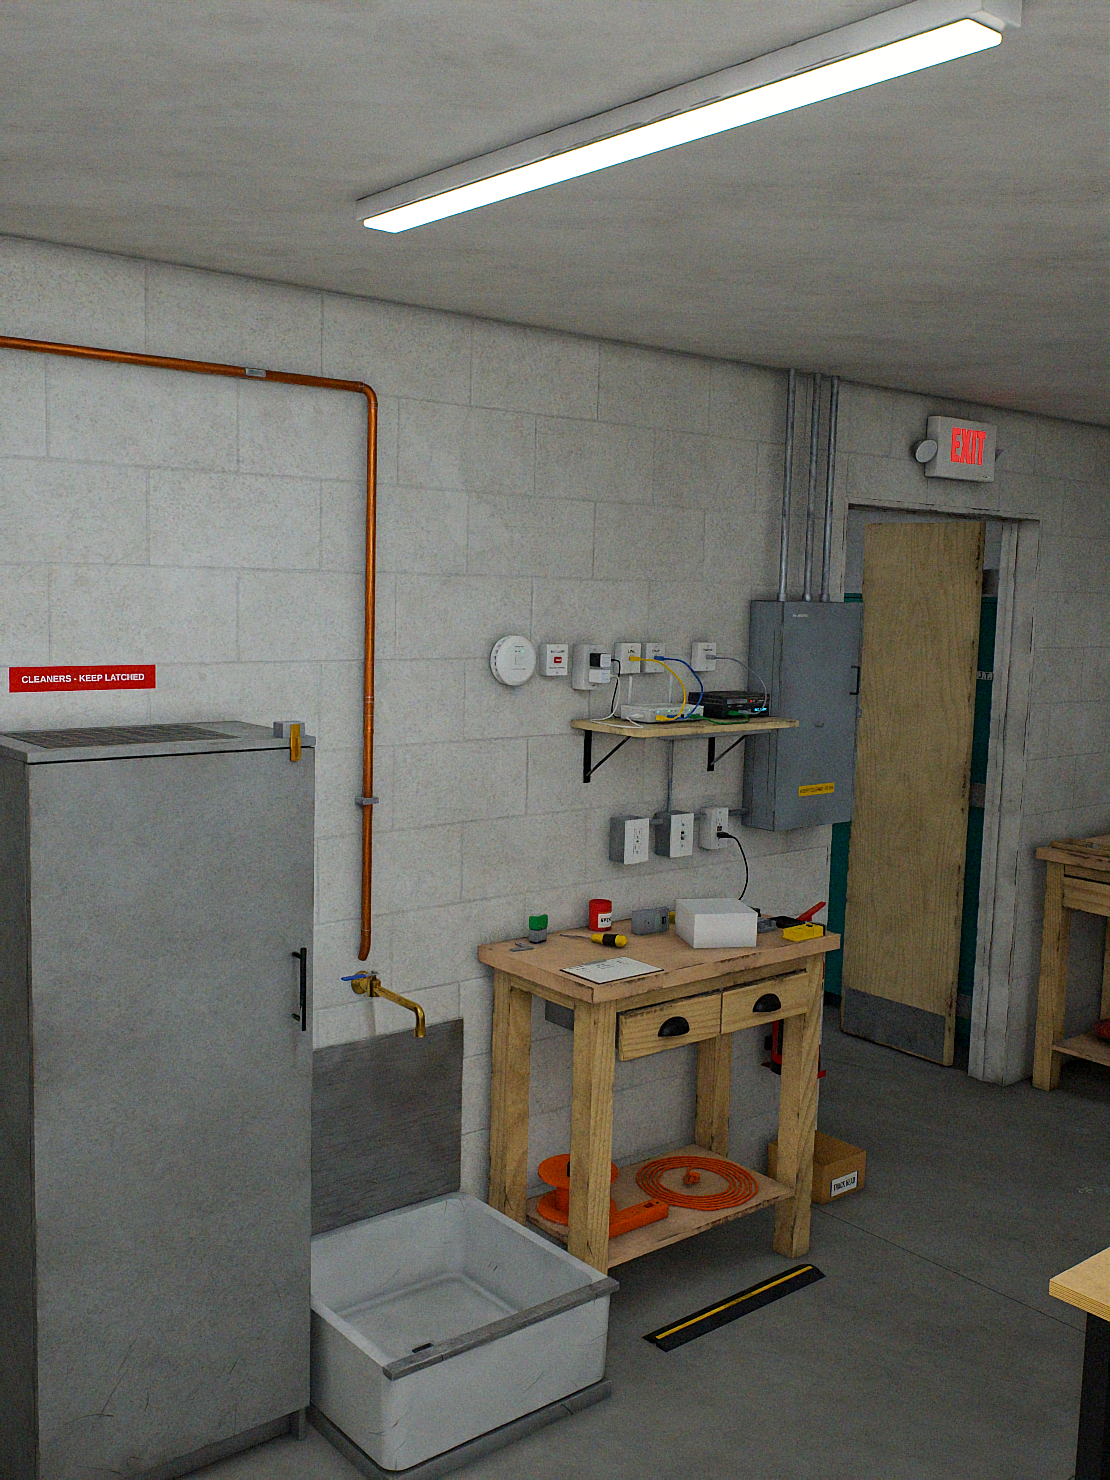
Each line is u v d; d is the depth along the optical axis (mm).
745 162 2060
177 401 2895
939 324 3277
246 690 3064
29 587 2743
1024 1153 4590
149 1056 2636
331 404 3124
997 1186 4330
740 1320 3500
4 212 2474
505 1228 3395
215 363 2915
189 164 2149
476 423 3379
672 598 3857
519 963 3414
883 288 2900
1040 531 4976
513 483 3468
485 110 1863
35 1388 2575
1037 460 4917
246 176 2206
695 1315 3498
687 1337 3405
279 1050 2815
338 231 2544
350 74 1742
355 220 2462
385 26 1587
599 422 3624
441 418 3313
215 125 1957
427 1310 3372
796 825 4095
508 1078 3524
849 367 3954
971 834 5504
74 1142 2560
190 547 2947
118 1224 2632
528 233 2520
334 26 1591
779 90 1629
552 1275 3259
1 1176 2659
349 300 3125
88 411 2781
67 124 1971
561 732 3652
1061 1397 3203
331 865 3249
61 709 2808
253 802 2720
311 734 3179
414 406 3262
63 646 2798
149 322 2840
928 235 2456
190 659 2973
